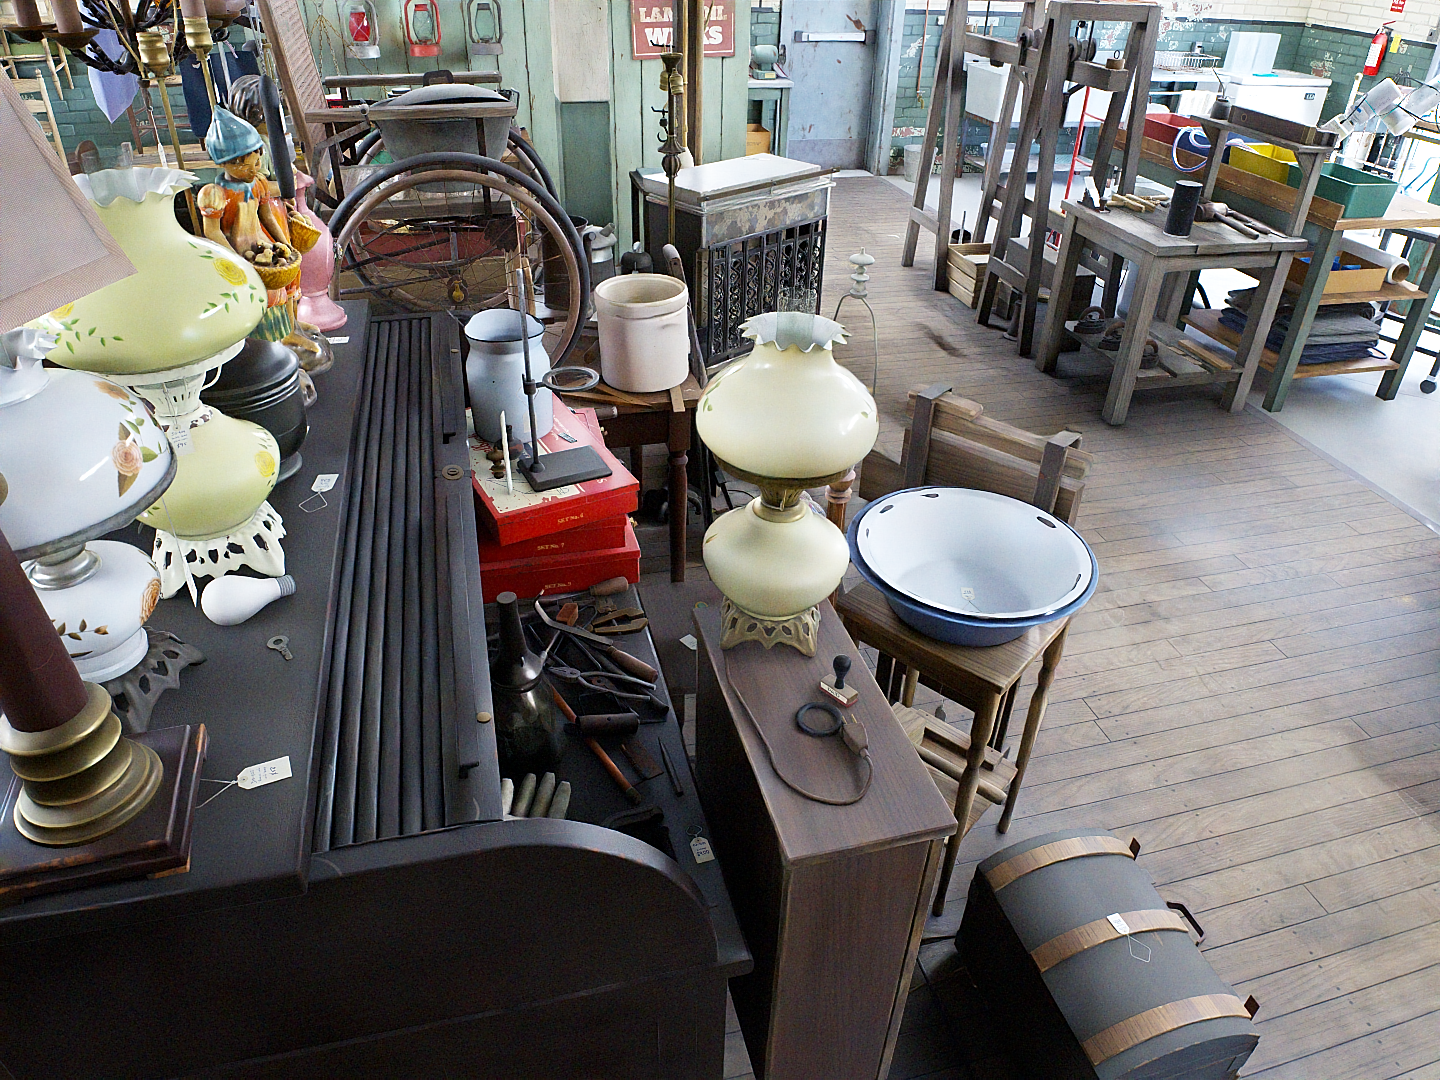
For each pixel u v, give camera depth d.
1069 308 4.616
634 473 3.324
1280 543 3.334
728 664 1.305
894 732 1.209
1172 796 2.354
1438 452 3.961
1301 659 2.805
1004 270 4.711
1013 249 4.972
